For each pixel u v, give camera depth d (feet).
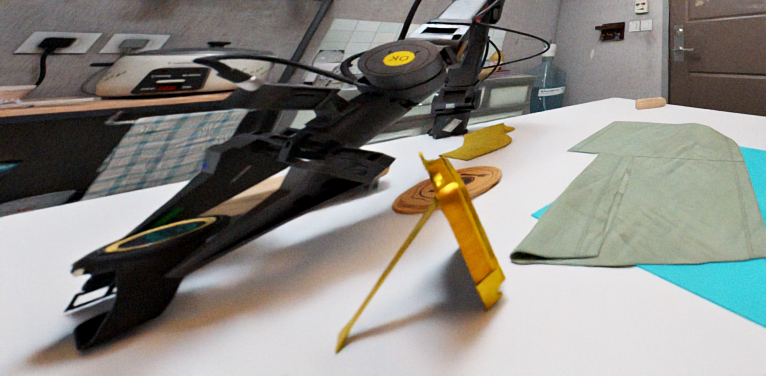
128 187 1.978
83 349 0.484
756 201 0.942
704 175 1.145
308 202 0.702
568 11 6.679
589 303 0.569
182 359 0.467
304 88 0.735
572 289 0.603
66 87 2.439
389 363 0.460
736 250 0.708
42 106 1.940
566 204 0.897
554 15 6.810
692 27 4.319
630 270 0.656
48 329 0.520
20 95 2.182
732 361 0.461
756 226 0.806
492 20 1.980
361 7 4.066
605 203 0.923
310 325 0.525
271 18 3.400
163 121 2.115
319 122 0.801
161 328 0.521
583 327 0.519
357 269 0.662
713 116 2.265
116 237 0.783
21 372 0.449
